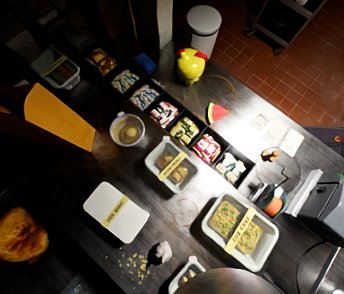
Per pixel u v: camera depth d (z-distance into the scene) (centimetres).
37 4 94.0
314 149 80.1
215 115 80.0
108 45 81.5
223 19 214.5
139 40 91.4
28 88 35.8
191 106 83.0
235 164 73.5
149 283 51.1
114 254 52.6
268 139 80.2
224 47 203.8
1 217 63.8
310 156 79.2
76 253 65.5
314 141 81.2
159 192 57.8
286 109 186.6
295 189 75.1
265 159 78.0
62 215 54.8
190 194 58.0
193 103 83.5
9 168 57.7
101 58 81.3
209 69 88.7
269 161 77.8
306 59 204.4
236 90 86.3
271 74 197.0
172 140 62.6
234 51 203.1
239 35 209.2
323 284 66.5
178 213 56.4
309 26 217.5
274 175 76.3
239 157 75.7
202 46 147.2
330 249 69.7
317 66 202.5
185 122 77.2
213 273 15.5
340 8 227.7
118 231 49.3
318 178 72.2
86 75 67.7
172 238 54.4
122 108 64.7
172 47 91.2
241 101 84.8
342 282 66.9
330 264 68.4
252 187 74.6
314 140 81.3
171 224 55.4
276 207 59.1
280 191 65.7
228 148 76.4
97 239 53.5
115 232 49.2
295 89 193.3
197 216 56.2
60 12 92.2
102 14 77.2
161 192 57.8
